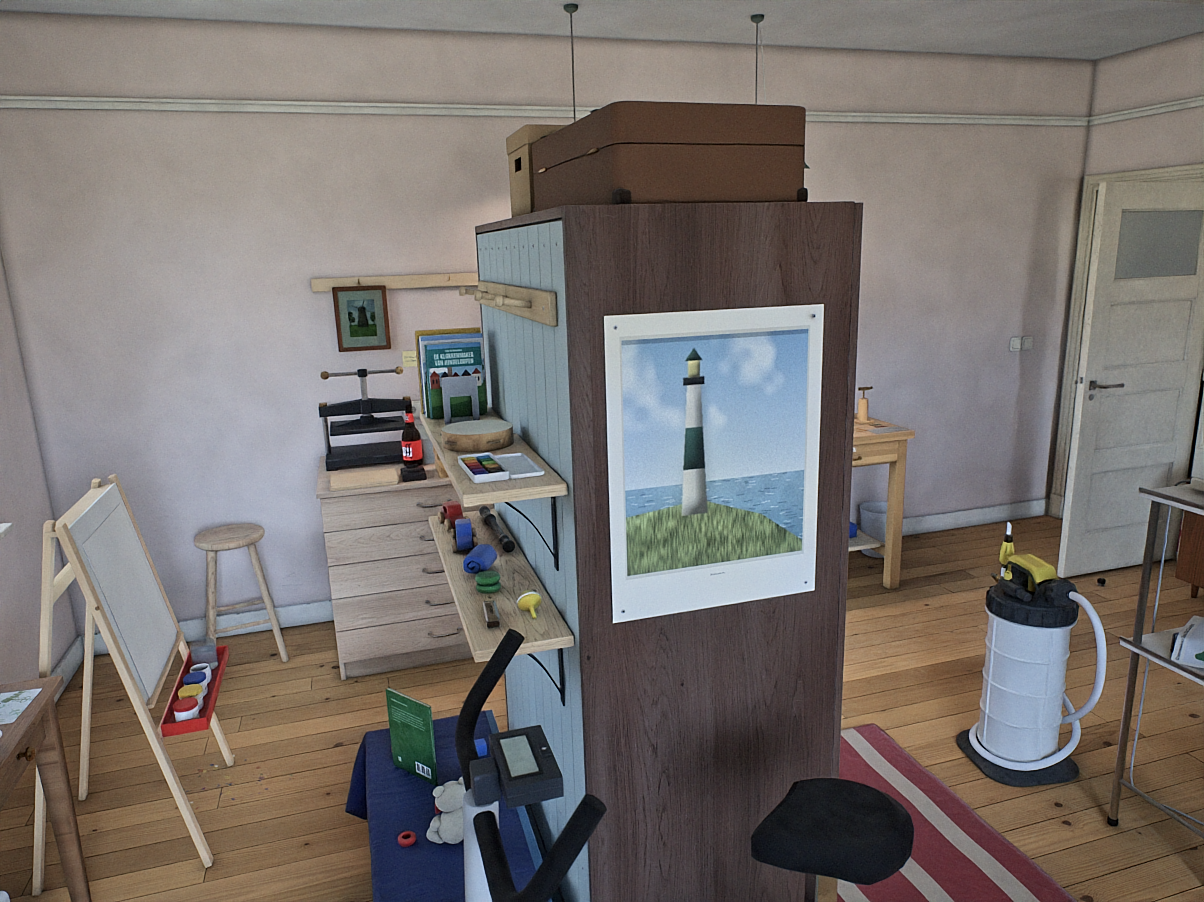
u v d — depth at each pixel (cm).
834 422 158.1
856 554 489.7
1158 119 451.8
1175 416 444.3
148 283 365.6
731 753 168.2
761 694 167.2
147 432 378.7
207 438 386.8
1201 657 229.6
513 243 176.3
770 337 149.5
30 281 352.3
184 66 351.7
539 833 220.4
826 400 156.5
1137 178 465.5
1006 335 509.4
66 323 359.7
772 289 148.2
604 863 164.9
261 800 283.0
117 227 357.4
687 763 165.5
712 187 147.6
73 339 361.8
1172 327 429.8
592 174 152.9
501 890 95.6
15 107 336.5
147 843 263.7
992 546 495.8
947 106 462.8
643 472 147.9
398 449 388.8
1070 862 243.8
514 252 176.2
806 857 123.9
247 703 345.4
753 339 148.6
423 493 352.0
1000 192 485.4
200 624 402.8
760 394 151.5
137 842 264.3
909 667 358.1
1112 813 257.6
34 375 360.4
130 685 233.7
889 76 448.4
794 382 153.0
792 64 430.8
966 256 488.2
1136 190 401.9
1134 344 424.7
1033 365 520.6
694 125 144.0
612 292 139.5
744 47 421.3
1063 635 271.9
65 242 353.0
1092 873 239.4
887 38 417.4
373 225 387.8
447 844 195.2
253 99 361.9
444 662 375.0
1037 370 522.4
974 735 297.7
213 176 363.9
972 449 521.0
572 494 148.3
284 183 372.8
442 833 192.2
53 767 216.9
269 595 375.0
